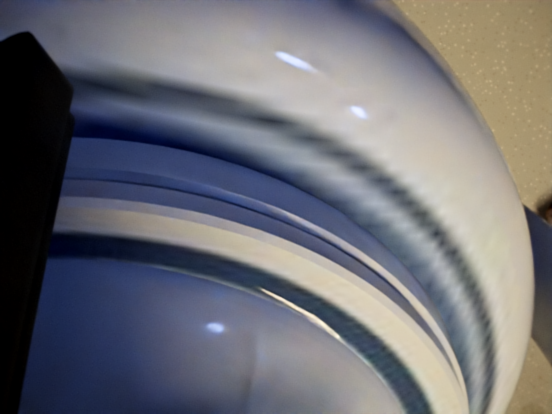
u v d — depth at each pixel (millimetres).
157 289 85
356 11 99
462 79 466
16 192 58
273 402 88
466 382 112
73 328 82
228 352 86
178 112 89
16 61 69
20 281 54
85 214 82
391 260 97
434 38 459
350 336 93
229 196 87
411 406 100
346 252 92
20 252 55
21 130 62
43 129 65
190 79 89
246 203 88
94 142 87
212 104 89
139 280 85
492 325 111
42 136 65
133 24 88
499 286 109
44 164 63
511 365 118
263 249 86
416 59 101
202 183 86
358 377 94
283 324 89
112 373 83
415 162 98
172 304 85
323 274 88
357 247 93
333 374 91
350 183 95
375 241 97
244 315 87
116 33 88
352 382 93
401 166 97
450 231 102
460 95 106
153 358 84
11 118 62
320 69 93
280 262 87
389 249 98
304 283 89
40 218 59
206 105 89
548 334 144
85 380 83
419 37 108
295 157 92
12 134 61
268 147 91
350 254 92
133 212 82
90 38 87
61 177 68
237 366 86
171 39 89
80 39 87
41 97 67
